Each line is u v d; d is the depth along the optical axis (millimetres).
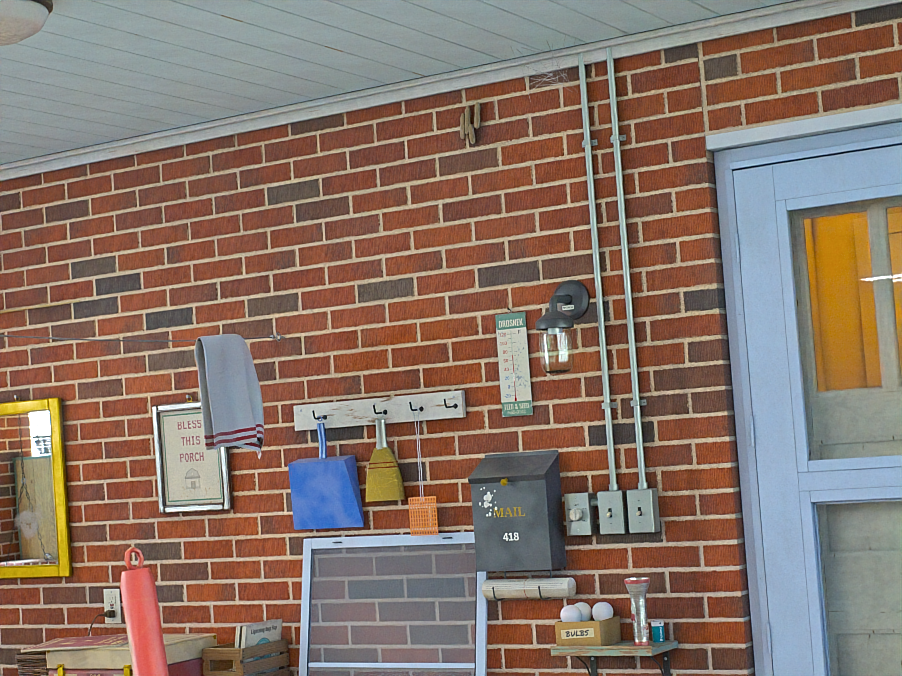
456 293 5018
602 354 4736
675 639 4626
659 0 4363
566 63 4821
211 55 4615
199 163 5534
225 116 5424
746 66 4558
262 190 5398
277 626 5251
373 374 5161
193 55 4601
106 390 5721
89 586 5742
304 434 5289
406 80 5082
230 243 5460
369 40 4571
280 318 5349
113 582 5688
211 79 4898
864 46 4391
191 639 5150
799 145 4523
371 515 5156
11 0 3835
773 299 4535
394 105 5144
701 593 4593
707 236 4609
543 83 4880
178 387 5559
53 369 5851
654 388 4677
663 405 4661
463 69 4976
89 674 5072
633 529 4646
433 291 5057
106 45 4430
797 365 4493
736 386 4602
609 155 4764
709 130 4610
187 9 4140
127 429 5669
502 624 4907
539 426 4863
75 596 5773
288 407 5325
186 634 5278
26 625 5894
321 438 5193
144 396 5638
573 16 4466
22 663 5605
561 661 4805
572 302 4786
